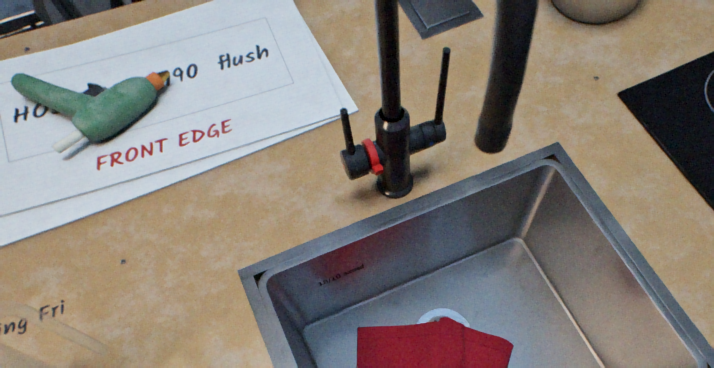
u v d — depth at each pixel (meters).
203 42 0.652
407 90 0.629
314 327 0.707
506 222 0.692
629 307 0.560
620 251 0.536
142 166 0.579
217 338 0.507
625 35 0.657
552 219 0.641
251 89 0.622
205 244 0.549
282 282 0.558
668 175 0.574
